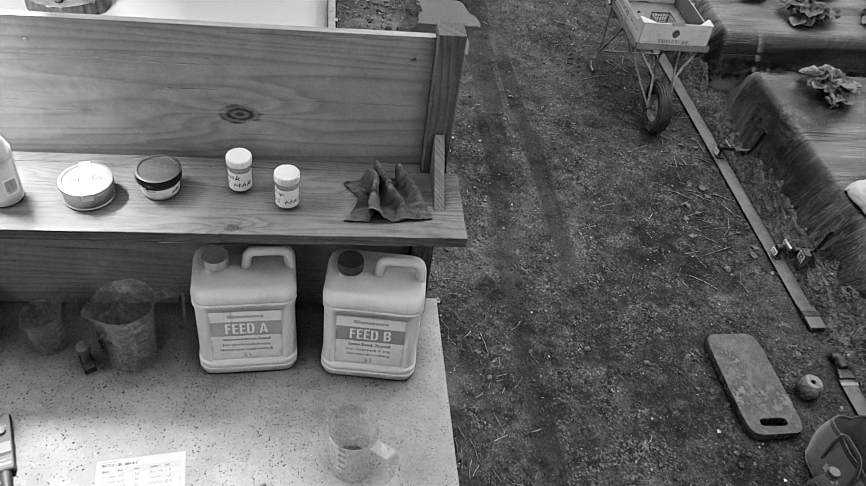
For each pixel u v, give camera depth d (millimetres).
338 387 1522
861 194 3033
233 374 1518
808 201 3257
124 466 1354
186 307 1627
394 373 1528
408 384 1546
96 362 1504
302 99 1318
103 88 1271
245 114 1329
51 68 1239
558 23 4547
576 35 4466
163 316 1603
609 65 4257
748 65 4140
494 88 3964
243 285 1377
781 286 3116
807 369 2813
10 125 1304
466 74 4030
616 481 2396
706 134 3838
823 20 4144
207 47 1237
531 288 2957
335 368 1528
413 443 1450
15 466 1320
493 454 2419
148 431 1409
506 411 2541
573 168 3540
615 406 2601
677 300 2996
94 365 1482
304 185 1355
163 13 1788
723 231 3330
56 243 1492
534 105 3883
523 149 3604
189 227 1250
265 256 1435
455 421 2494
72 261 1528
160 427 1417
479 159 3514
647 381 2693
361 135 1379
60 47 1215
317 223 1289
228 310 1395
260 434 1429
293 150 1389
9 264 1519
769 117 3594
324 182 1367
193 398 1469
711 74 4157
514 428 2496
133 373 1495
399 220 1309
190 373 1509
